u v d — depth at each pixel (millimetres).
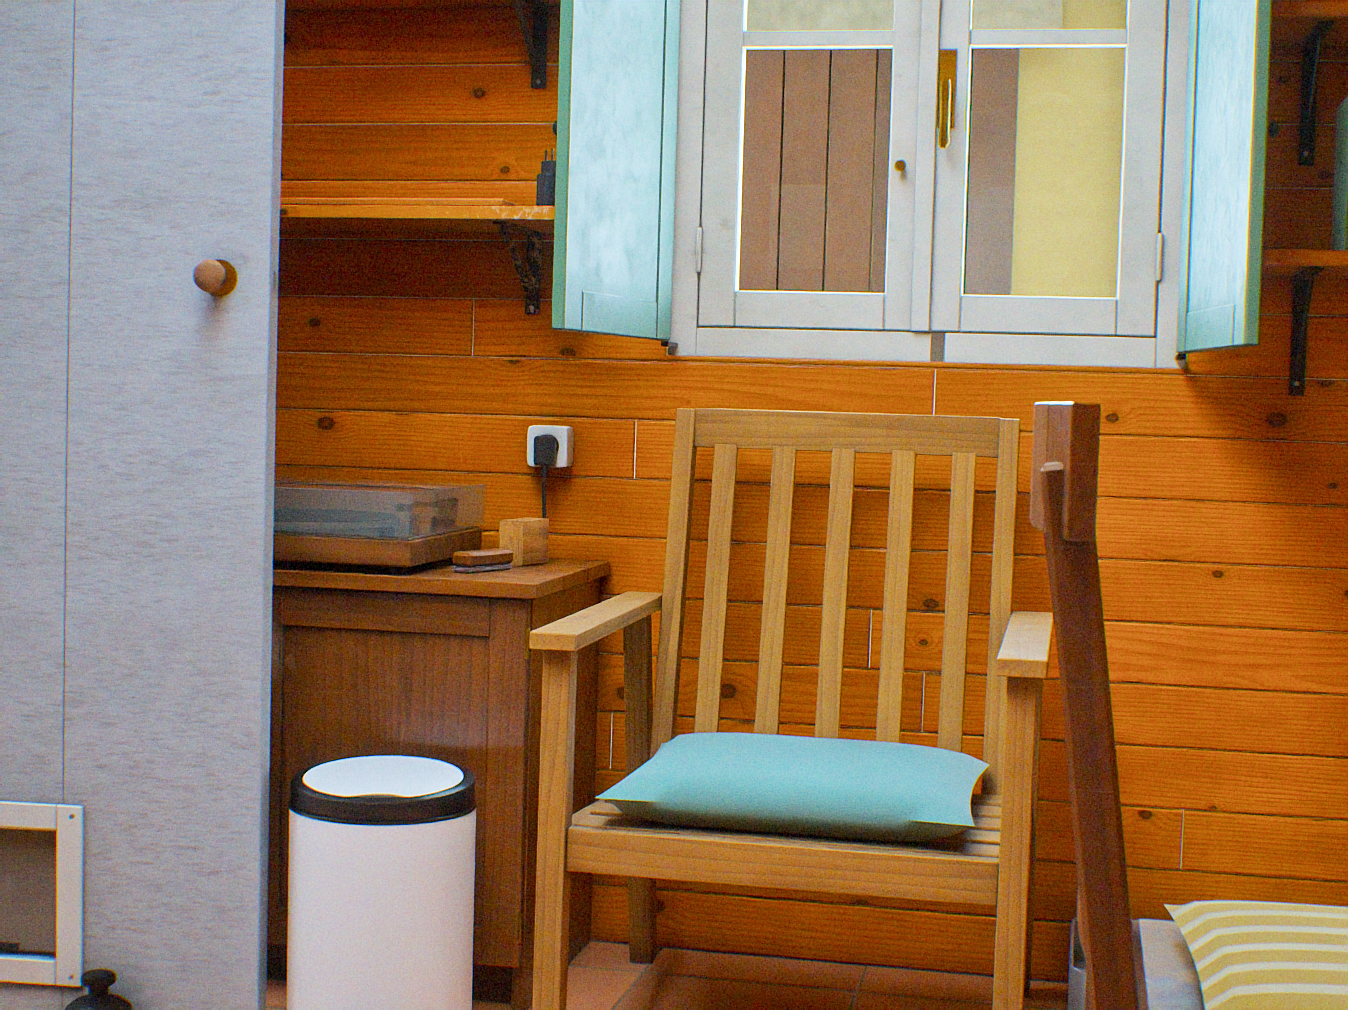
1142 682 2869
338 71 3091
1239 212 2437
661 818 2421
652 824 2447
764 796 2387
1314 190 2784
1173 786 2866
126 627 2479
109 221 2454
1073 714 1251
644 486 3016
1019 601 2901
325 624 2705
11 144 2461
